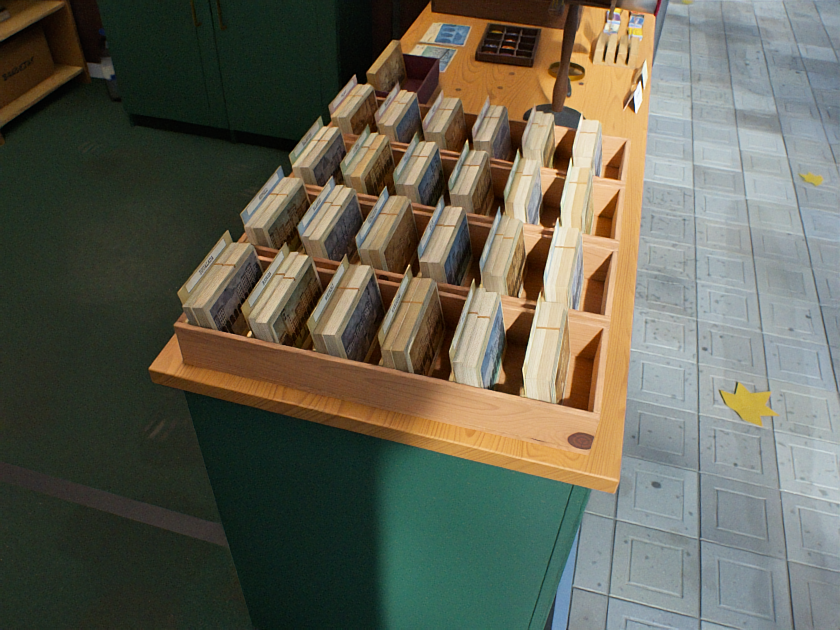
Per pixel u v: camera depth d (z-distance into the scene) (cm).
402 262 107.5
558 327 89.1
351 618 134.3
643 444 188.8
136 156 287.3
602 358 89.5
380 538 111.8
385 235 102.0
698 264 246.8
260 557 127.6
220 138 299.0
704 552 166.0
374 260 101.0
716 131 319.0
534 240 108.7
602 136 132.1
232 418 101.0
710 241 257.0
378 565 117.8
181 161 285.4
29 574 156.5
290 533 118.6
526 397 84.7
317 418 92.1
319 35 253.1
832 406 200.6
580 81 165.1
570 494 91.9
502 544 103.7
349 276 95.3
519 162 118.6
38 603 151.8
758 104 341.0
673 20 419.7
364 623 134.2
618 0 122.8
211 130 297.5
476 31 185.4
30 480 174.2
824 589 159.8
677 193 279.8
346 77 269.5
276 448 103.0
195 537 164.7
